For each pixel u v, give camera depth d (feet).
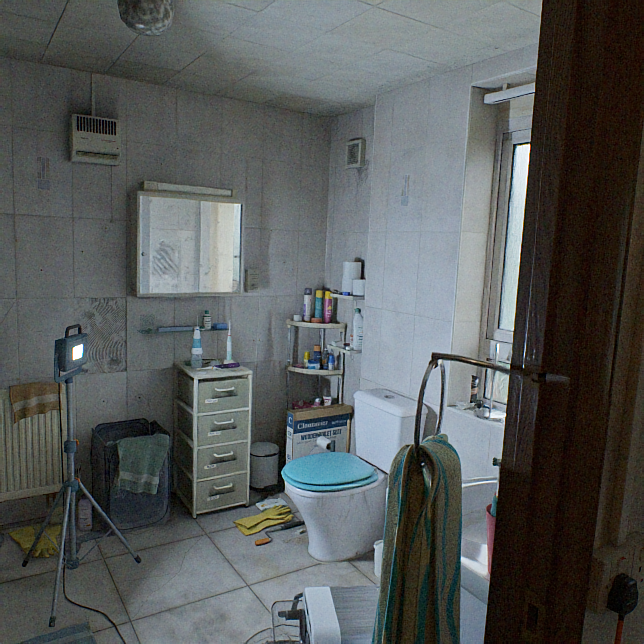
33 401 9.445
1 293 9.210
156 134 10.164
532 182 2.620
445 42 7.408
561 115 2.436
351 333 11.737
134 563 8.749
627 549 2.797
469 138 8.363
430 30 7.043
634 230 2.600
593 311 2.451
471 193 8.539
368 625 5.222
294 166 11.732
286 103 10.996
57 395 9.672
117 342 10.343
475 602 3.681
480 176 8.591
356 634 5.130
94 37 7.775
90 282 9.921
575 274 2.452
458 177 8.522
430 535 2.848
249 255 11.473
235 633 7.272
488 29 6.902
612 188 2.394
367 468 9.068
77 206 9.636
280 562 8.965
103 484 9.467
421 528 2.893
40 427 9.629
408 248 9.543
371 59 8.203
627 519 2.835
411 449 2.990
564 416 2.523
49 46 8.215
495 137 8.647
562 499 2.583
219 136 10.790
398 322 9.836
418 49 7.714
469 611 3.729
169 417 11.047
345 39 7.471
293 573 8.679
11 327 9.357
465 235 8.594
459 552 3.263
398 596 3.013
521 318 2.701
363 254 11.280
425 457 3.055
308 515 8.748
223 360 11.221
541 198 2.537
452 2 6.206
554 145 2.471
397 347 9.883
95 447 9.848
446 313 8.843
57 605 7.655
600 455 2.611
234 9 6.645
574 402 2.514
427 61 8.178
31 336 9.538
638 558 2.839
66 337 7.430
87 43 8.029
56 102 9.244
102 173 9.774
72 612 7.527
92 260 9.888
